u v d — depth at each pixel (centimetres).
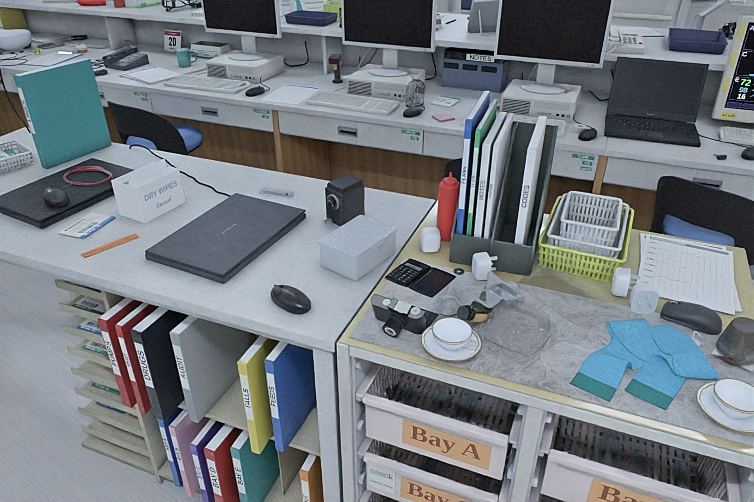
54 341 263.8
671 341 124.1
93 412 205.5
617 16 446.1
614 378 114.9
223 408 170.4
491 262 145.2
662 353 120.9
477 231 145.2
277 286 138.3
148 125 292.2
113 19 385.6
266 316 133.3
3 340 264.5
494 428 142.2
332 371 131.9
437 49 331.1
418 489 142.3
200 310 137.6
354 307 136.0
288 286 137.8
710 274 145.5
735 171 227.9
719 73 284.7
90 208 178.1
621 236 144.7
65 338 265.5
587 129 252.9
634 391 111.9
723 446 101.7
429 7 282.8
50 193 173.1
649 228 309.8
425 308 134.5
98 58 372.4
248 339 190.7
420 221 170.9
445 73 314.5
